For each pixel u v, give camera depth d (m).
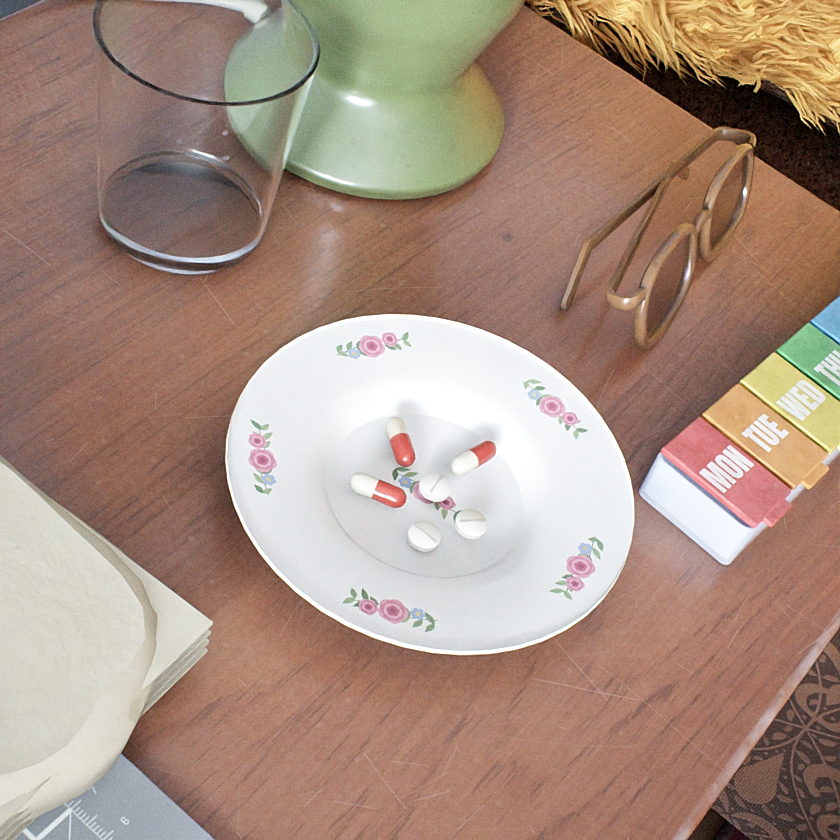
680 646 0.489
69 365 0.508
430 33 0.544
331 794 0.427
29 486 0.441
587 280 0.595
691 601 0.502
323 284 0.560
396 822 0.426
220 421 0.507
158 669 0.412
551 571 0.476
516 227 0.606
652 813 0.446
